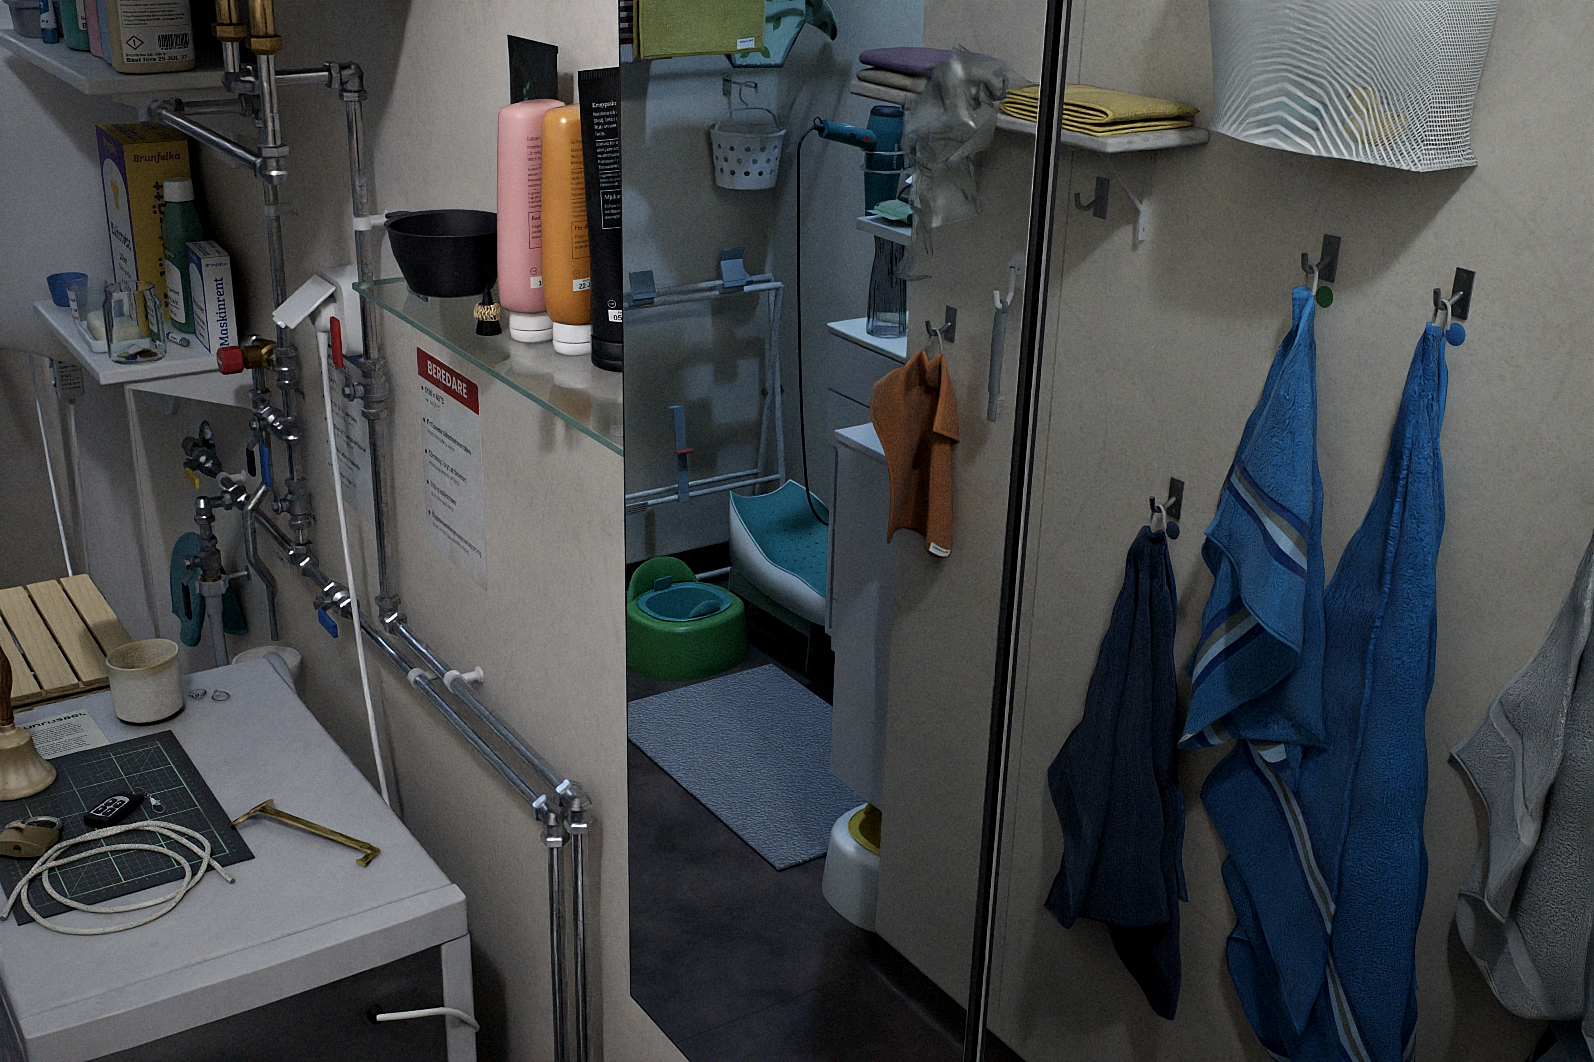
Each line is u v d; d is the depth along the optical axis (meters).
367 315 1.728
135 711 1.930
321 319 1.781
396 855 1.721
